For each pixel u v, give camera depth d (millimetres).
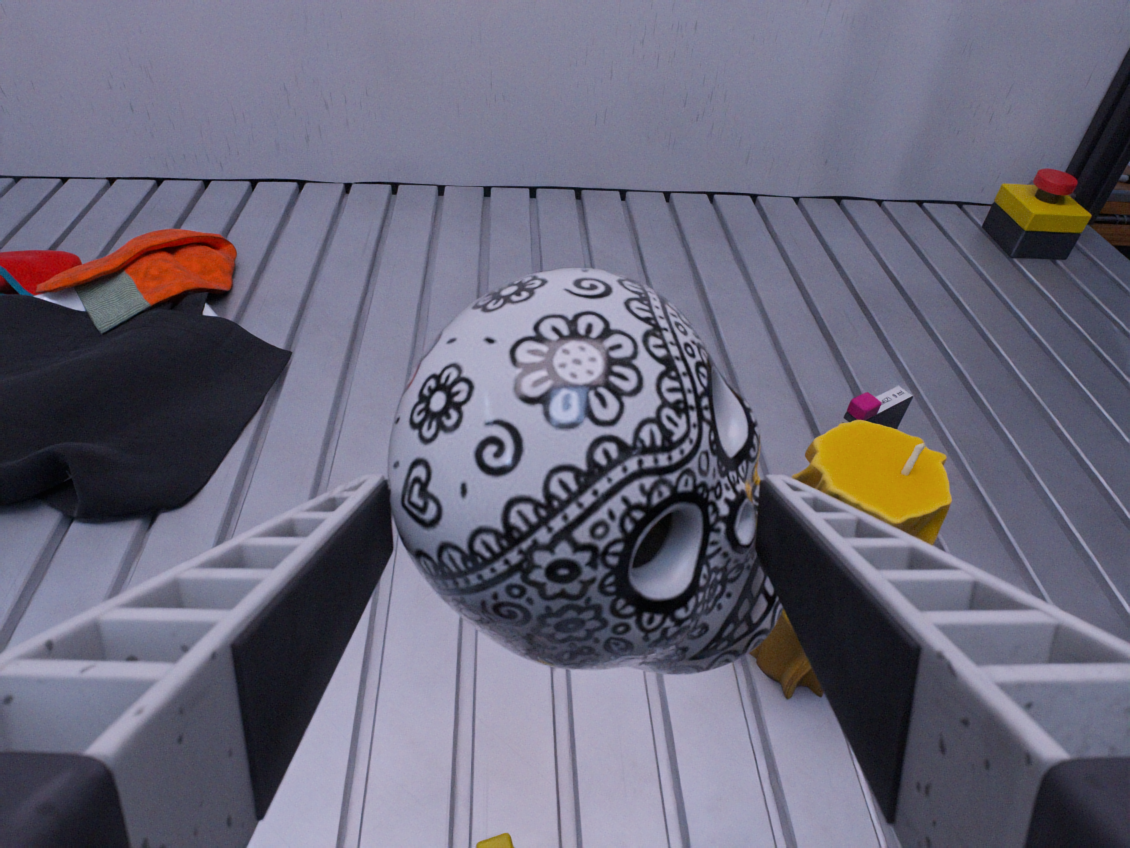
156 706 67
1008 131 809
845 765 369
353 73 729
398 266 685
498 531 120
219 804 78
